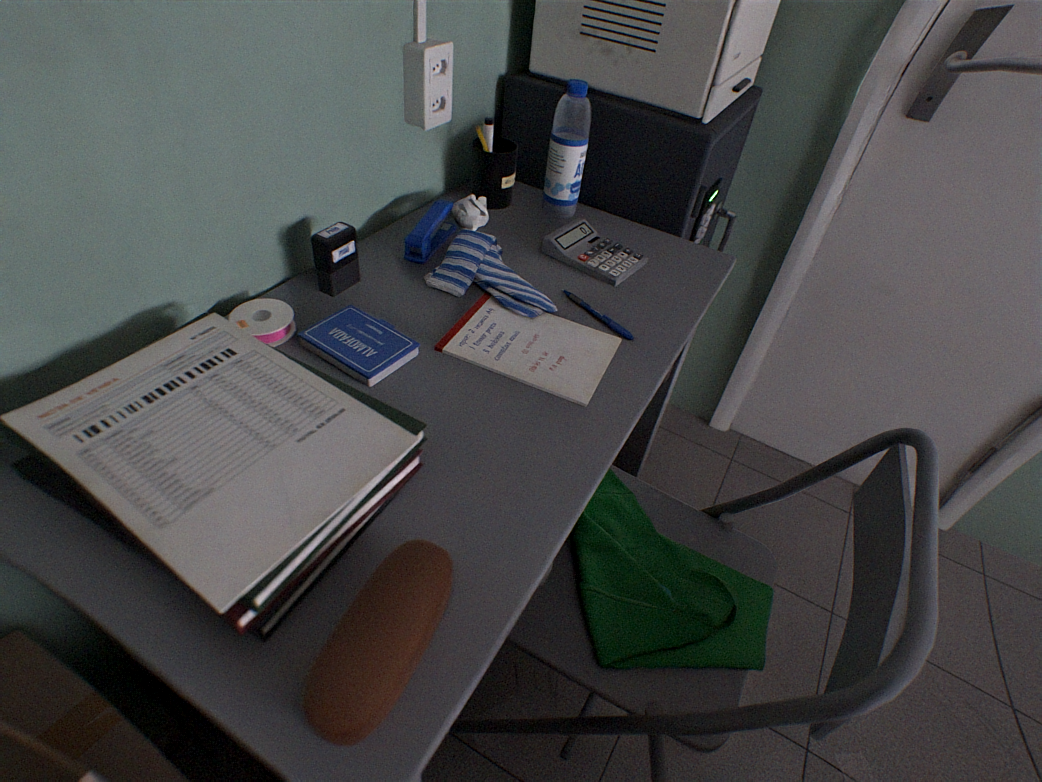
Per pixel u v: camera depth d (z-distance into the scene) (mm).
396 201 976
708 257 999
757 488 1624
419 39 850
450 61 884
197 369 573
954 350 1332
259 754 400
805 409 1615
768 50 1201
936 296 1290
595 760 1085
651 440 1271
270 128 703
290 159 750
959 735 1197
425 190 1035
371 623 432
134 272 625
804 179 1304
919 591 509
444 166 1056
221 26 600
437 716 431
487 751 1078
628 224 1060
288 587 466
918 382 1415
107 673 832
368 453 518
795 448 1701
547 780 1052
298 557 453
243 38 625
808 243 1358
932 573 522
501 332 774
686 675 767
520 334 775
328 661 408
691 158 985
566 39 1008
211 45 598
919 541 552
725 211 1322
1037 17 1030
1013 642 1363
